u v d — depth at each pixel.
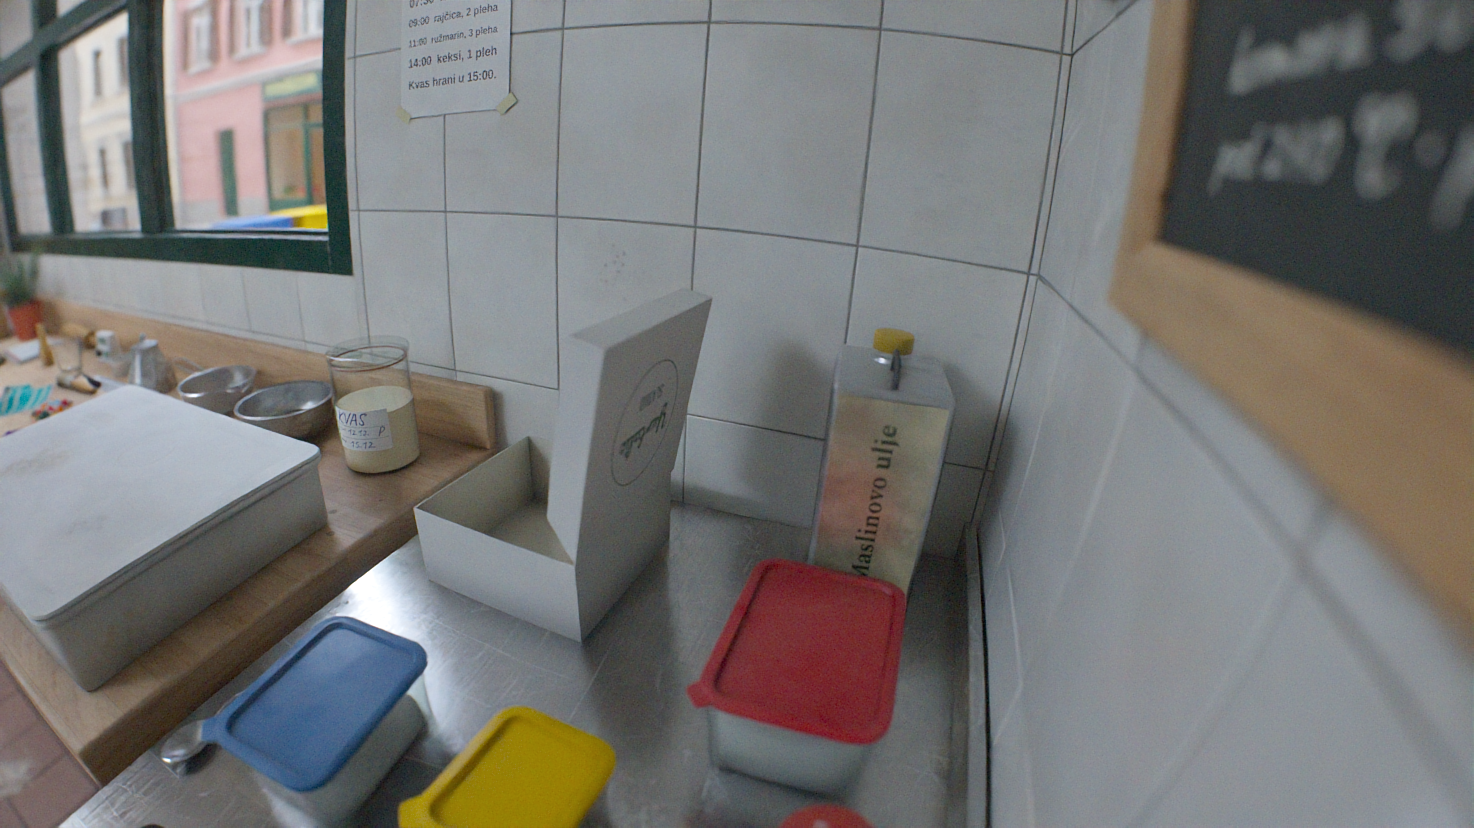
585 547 0.590
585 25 0.700
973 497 0.791
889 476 0.603
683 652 0.628
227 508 0.555
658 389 0.628
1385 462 0.097
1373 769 0.097
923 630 0.682
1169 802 0.186
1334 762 0.111
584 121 0.749
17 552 0.407
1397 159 0.104
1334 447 0.117
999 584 0.599
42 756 0.956
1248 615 0.174
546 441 0.828
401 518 0.775
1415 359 0.093
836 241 0.724
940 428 0.575
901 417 0.578
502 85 0.756
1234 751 0.158
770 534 0.846
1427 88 0.090
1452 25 0.078
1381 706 0.101
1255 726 0.151
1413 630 0.098
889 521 0.622
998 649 0.536
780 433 0.835
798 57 0.653
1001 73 0.599
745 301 0.782
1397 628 0.103
